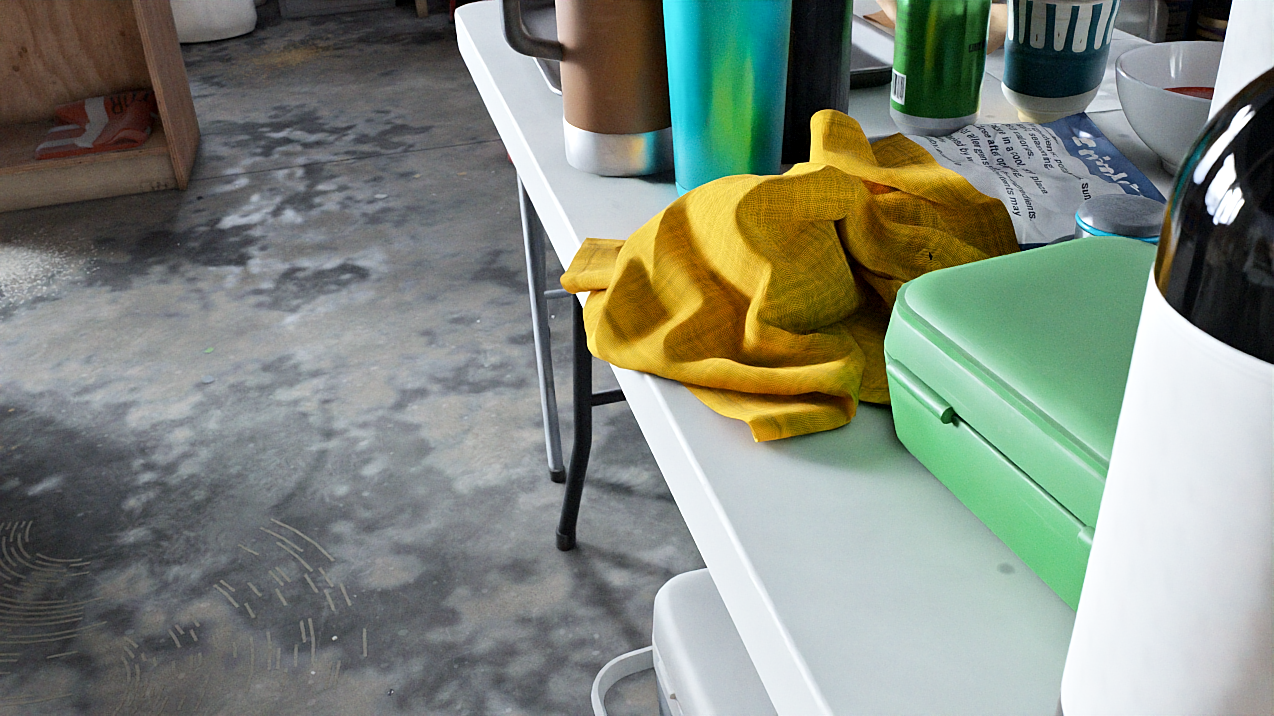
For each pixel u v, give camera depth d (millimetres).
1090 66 782
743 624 435
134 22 2996
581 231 692
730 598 449
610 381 1942
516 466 1734
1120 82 717
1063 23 763
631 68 733
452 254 2430
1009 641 377
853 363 508
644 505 1635
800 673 373
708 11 638
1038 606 391
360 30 4269
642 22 719
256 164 2994
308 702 1328
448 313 2189
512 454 1762
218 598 1495
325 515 1645
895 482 458
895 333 453
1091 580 261
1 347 2147
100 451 1816
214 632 1438
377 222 2604
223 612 1470
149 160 2817
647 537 1572
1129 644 244
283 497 1688
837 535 430
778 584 408
